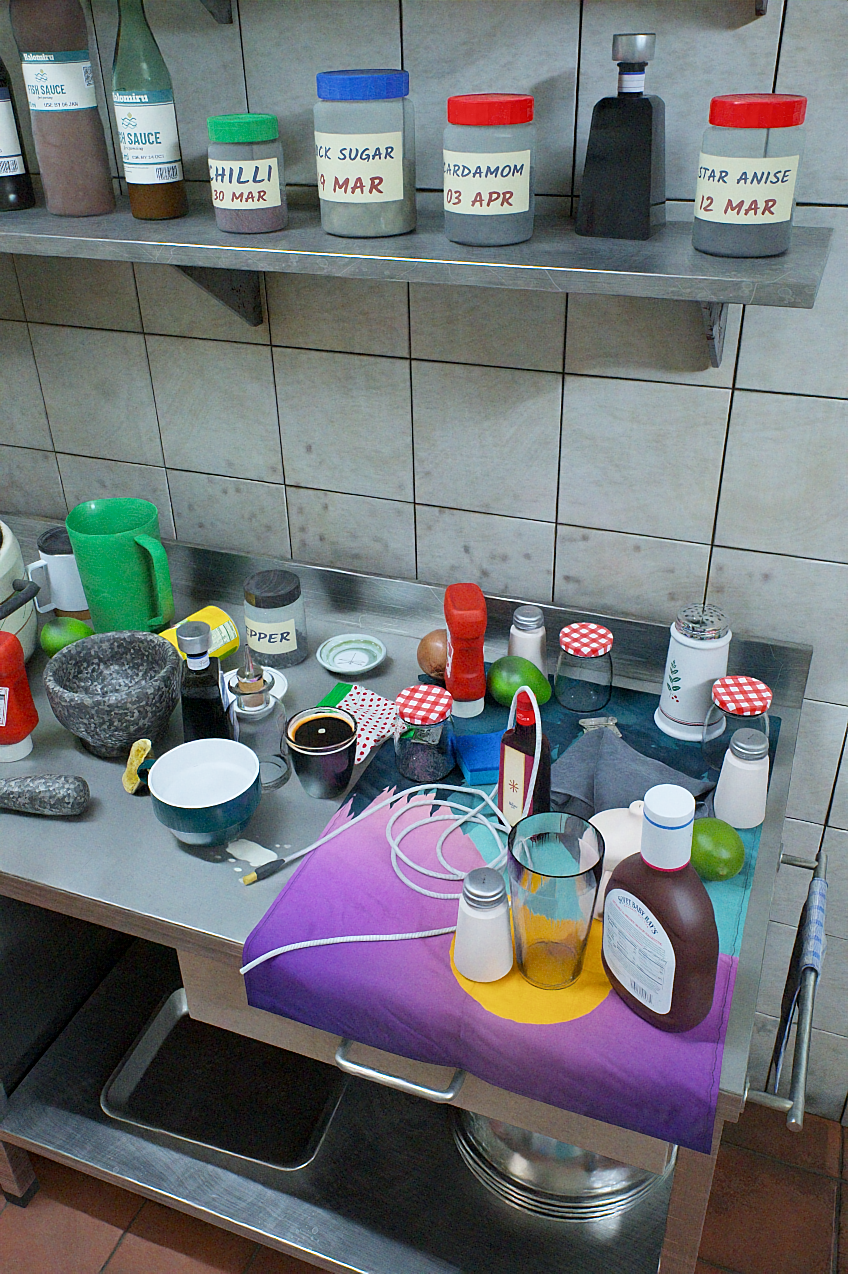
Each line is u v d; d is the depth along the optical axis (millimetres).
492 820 1204
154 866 1155
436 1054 1015
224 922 1083
